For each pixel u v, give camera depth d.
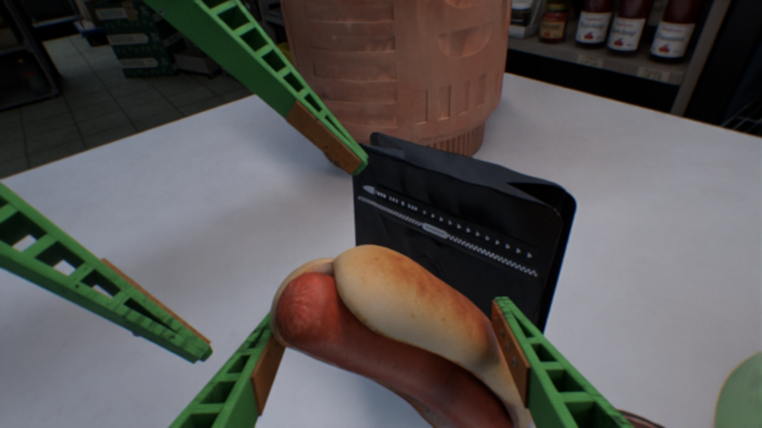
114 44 3.311
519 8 1.073
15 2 3.293
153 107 2.893
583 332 0.360
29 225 0.102
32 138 2.643
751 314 0.360
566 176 0.548
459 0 0.432
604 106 0.700
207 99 2.927
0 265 0.101
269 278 0.445
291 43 0.528
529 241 0.198
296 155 0.656
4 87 3.399
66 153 2.425
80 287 0.098
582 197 0.509
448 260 0.240
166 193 0.599
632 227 0.460
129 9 3.123
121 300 0.101
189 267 0.470
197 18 0.154
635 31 0.884
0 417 0.344
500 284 0.222
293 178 0.602
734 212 0.465
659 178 0.527
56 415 0.341
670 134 0.610
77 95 3.238
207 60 3.162
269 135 0.721
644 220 0.467
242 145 0.700
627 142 0.602
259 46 0.164
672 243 0.435
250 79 0.162
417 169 0.224
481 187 0.203
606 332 0.358
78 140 2.557
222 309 0.416
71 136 2.615
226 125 0.770
